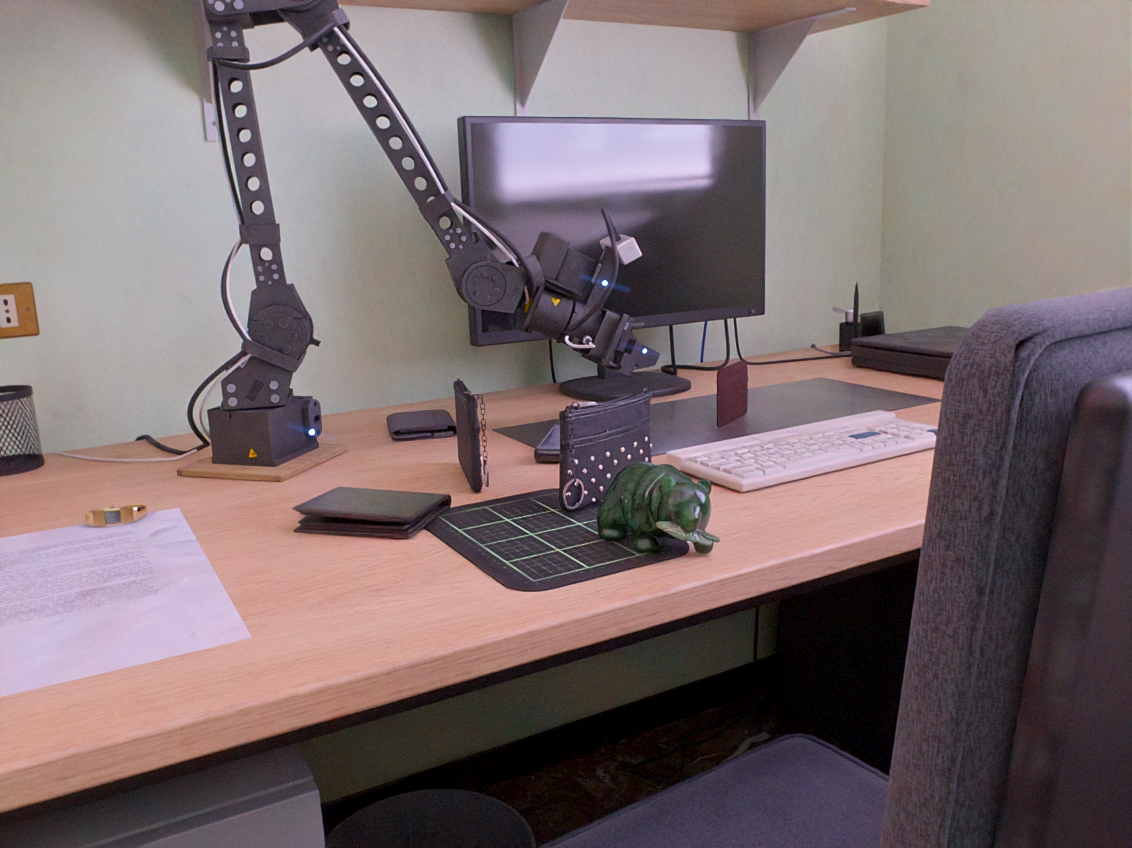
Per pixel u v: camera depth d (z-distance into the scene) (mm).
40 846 670
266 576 790
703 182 1505
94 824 694
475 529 882
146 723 562
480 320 1359
